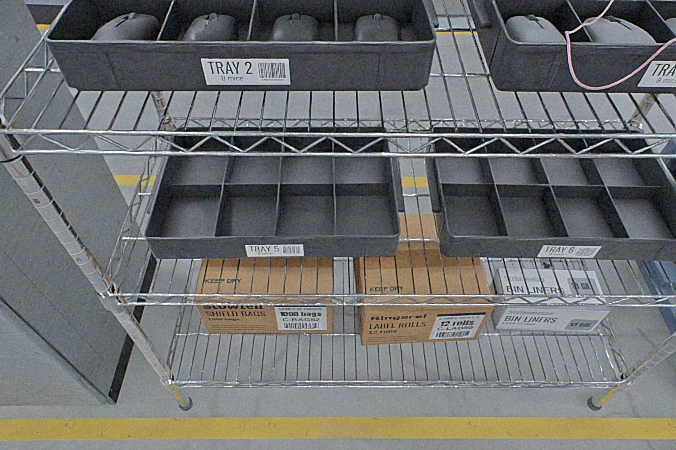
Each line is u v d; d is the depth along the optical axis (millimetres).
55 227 635
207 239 769
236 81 541
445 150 985
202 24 562
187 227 848
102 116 1934
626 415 1213
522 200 899
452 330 1091
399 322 1046
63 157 970
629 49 514
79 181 1031
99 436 1163
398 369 1279
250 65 526
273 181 922
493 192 880
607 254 808
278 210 844
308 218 864
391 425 1187
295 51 513
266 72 533
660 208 884
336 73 536
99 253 1119
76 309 1021
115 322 1204
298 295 777
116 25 555
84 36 583
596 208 889
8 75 808
